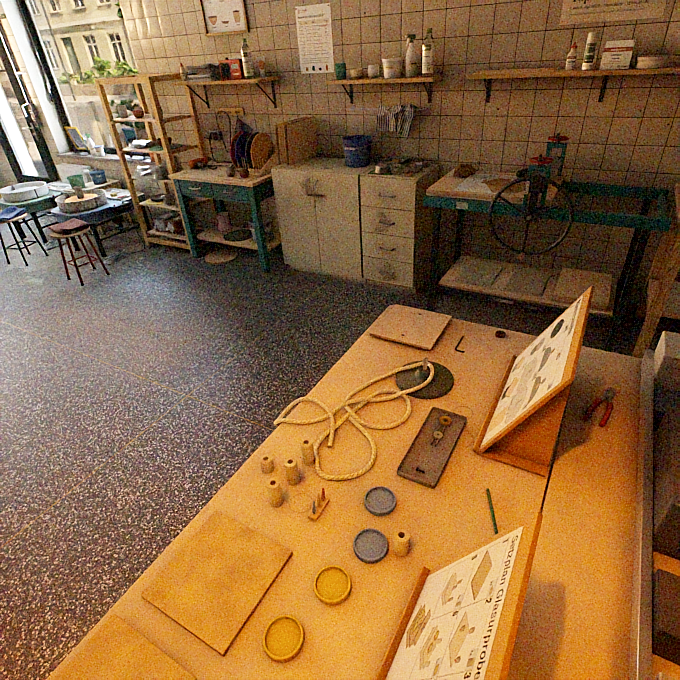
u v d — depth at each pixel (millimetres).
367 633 827
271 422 2450
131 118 4103
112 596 1716
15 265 4607
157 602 887
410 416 1289
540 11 2603
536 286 2956
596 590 864
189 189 4012
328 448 1208
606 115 2694
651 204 2806
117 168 5184
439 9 2846
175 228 4582
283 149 3491
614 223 2362
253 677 781
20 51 5006
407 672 701
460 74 2968
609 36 2509
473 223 3429
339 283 3793
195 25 3758
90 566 1823
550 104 2805
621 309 2561
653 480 1005
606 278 2906
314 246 3734
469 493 1063
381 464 1152
